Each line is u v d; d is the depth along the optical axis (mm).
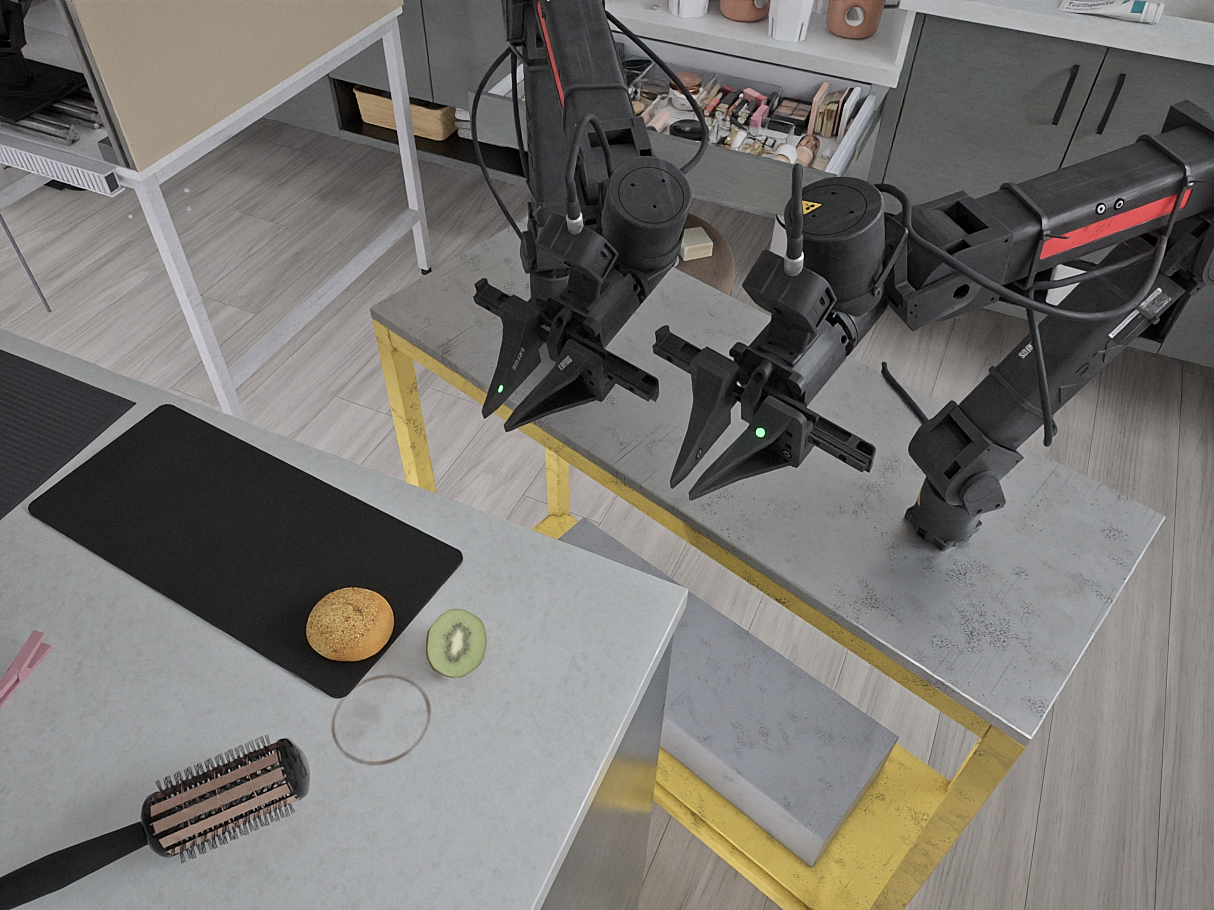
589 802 771
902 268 622
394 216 2882
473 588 893
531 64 918
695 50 2060
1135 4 1687
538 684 824
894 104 1971
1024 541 924
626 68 2085
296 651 838
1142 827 1610
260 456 1001
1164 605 1927
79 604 875
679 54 2082
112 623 861
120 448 1006
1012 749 804
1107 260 761
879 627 853
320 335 2485
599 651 847
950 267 625
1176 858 1574
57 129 1670
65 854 685
